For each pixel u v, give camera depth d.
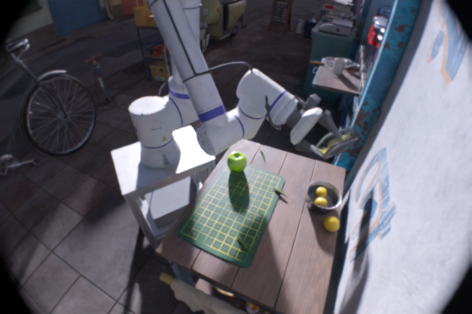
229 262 0.593
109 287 1.169
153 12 0.584
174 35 0.588
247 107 0.681
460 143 0.253
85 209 1.545
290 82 3.133
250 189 0.774
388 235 0.394
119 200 1.616
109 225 1.461
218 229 0.662
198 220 0.683
